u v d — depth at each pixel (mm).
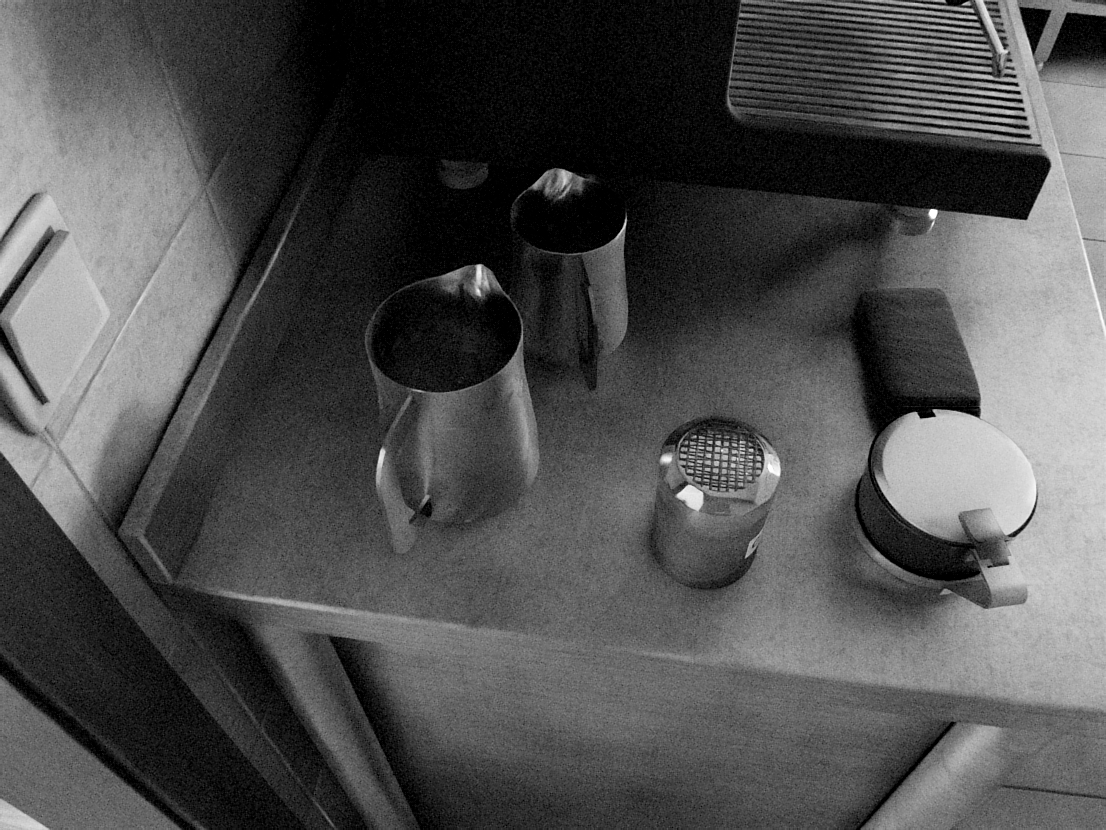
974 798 690
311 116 757
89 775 584
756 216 790
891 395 651
